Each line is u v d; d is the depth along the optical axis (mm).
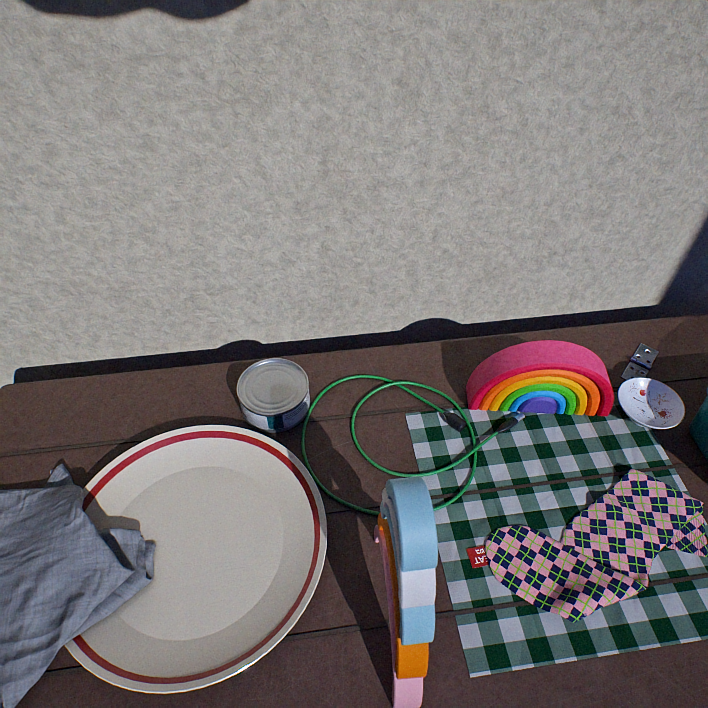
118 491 603
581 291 869
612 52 598
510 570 558
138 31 521
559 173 702
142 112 576
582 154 686
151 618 523
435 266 788
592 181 718
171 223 678
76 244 681
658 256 836
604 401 660
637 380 686
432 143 647
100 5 502
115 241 685
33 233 662
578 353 633
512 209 734
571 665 505
